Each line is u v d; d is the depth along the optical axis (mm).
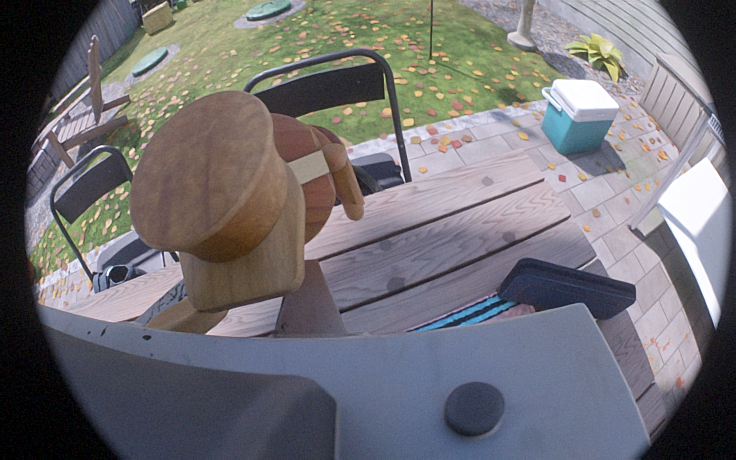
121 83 2682
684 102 1344
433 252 472
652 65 1873
